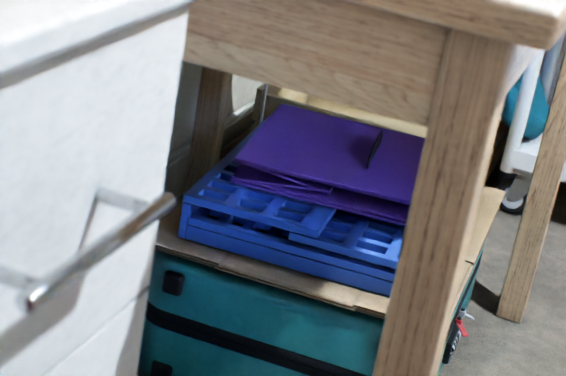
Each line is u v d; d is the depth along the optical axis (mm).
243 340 1596
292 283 1550
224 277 1584
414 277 910
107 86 712
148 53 755
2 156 616
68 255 725
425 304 913
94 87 695
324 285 1559
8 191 632
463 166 871
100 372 828
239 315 1587
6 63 572
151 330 1642
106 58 700
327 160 1689
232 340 1601
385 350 936
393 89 886
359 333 1540
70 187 702
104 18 658
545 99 2723
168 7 739
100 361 822
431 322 916
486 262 2291
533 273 2035
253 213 1574
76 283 748
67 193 700
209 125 2166
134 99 754
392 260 1539
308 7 891
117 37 706
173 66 800
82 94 683
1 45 565
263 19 906
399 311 923
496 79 845
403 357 933
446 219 888
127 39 720
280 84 916
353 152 1739
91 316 785
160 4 725
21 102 619
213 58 929
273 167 1629
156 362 1649
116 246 676
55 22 610
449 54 851
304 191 1642
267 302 1570
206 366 1627
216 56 928
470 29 811
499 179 2741
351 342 1547
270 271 1571
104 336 816
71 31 626
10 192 634
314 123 1831
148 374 1664
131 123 760
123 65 725
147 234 840
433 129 871
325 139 1771
